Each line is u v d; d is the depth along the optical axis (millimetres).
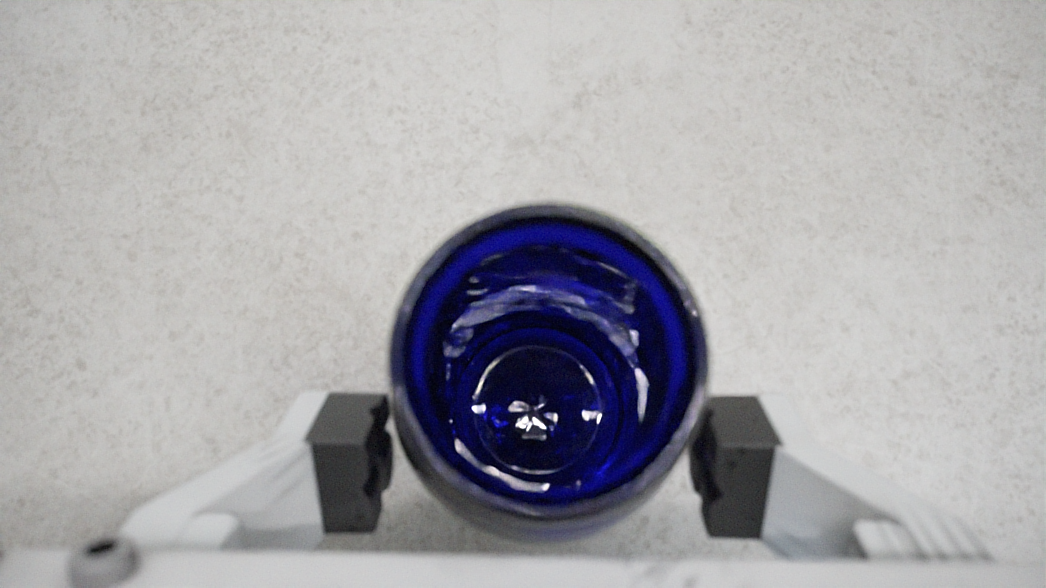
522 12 230
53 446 203
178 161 221
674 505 196
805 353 204
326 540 195
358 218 216
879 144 218
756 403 112
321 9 232
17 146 223
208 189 219
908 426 199
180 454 201
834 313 206
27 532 198
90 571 65
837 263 210
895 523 85
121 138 223
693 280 209
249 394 205
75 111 226
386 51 228
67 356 208
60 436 203
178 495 91
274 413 203
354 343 207
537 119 222
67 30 232
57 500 199
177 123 224
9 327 210
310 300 210
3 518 198
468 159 219
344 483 107
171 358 207
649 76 224
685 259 211
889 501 88
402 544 195
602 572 68
